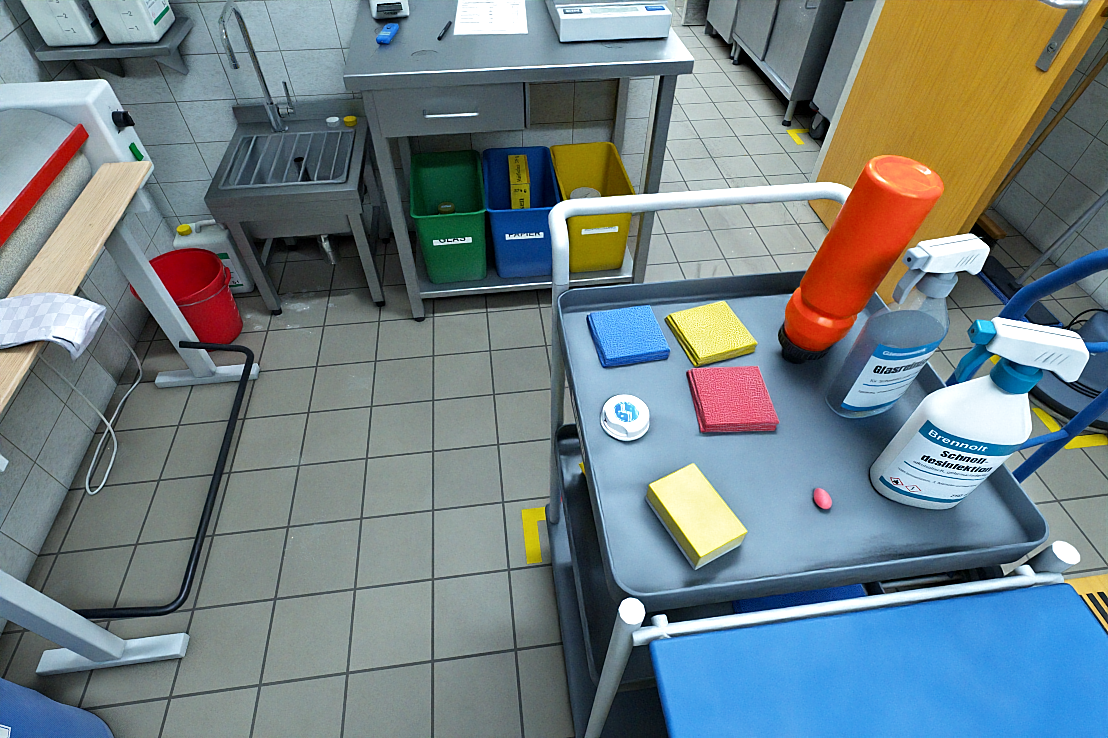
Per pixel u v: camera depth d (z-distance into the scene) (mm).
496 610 1486
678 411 758
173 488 1708
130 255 1575
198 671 1388
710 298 903
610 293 876
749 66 3730
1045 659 532
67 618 1224
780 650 535
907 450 620
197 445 1807
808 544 639
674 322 847
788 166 2925
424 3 1832
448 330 2146
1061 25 1471
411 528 1631
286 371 2009
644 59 1557
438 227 1941
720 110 3323
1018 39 1596
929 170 610
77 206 1227
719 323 844
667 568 621
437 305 2234
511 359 2053
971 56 1750
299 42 1943
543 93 2174
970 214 1813
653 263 2411
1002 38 1643
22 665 1394
